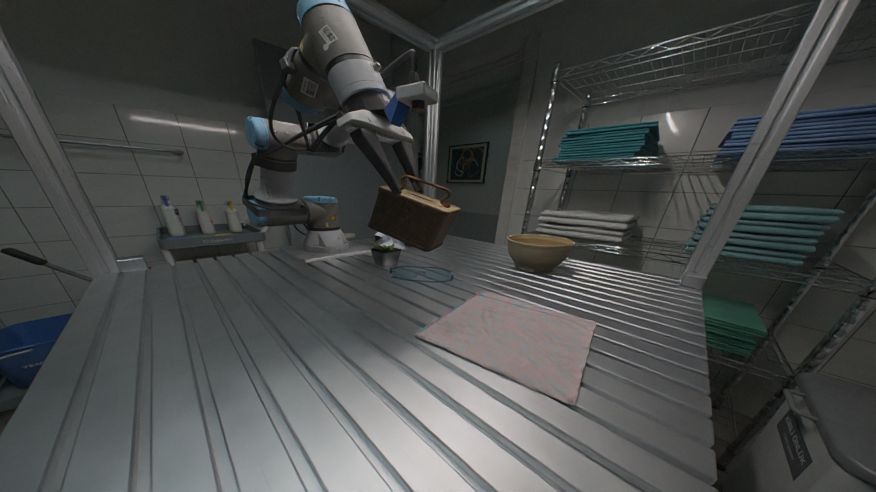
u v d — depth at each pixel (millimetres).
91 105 1112
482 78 1621
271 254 757
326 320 388
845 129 575
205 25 1261
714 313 846
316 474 182
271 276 564
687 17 919
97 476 175
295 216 659
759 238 743
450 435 213
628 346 348
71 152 1116
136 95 1188
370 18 760
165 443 198
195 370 289
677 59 962
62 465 189
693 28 917
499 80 2583
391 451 198
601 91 1049
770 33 814
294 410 231
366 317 401
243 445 199
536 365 297
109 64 1112
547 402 250
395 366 293
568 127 1258
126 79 1154
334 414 239
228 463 194
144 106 1214
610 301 493
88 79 1088
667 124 1022
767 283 951
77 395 244
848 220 786
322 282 539
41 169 451
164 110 1260
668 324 411
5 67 400
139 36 1141
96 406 229
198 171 1412
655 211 1116
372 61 303
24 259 893
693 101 962
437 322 386
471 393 258
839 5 409
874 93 724
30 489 167
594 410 242
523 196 1507
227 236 1188
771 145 482
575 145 952
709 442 216
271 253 755
